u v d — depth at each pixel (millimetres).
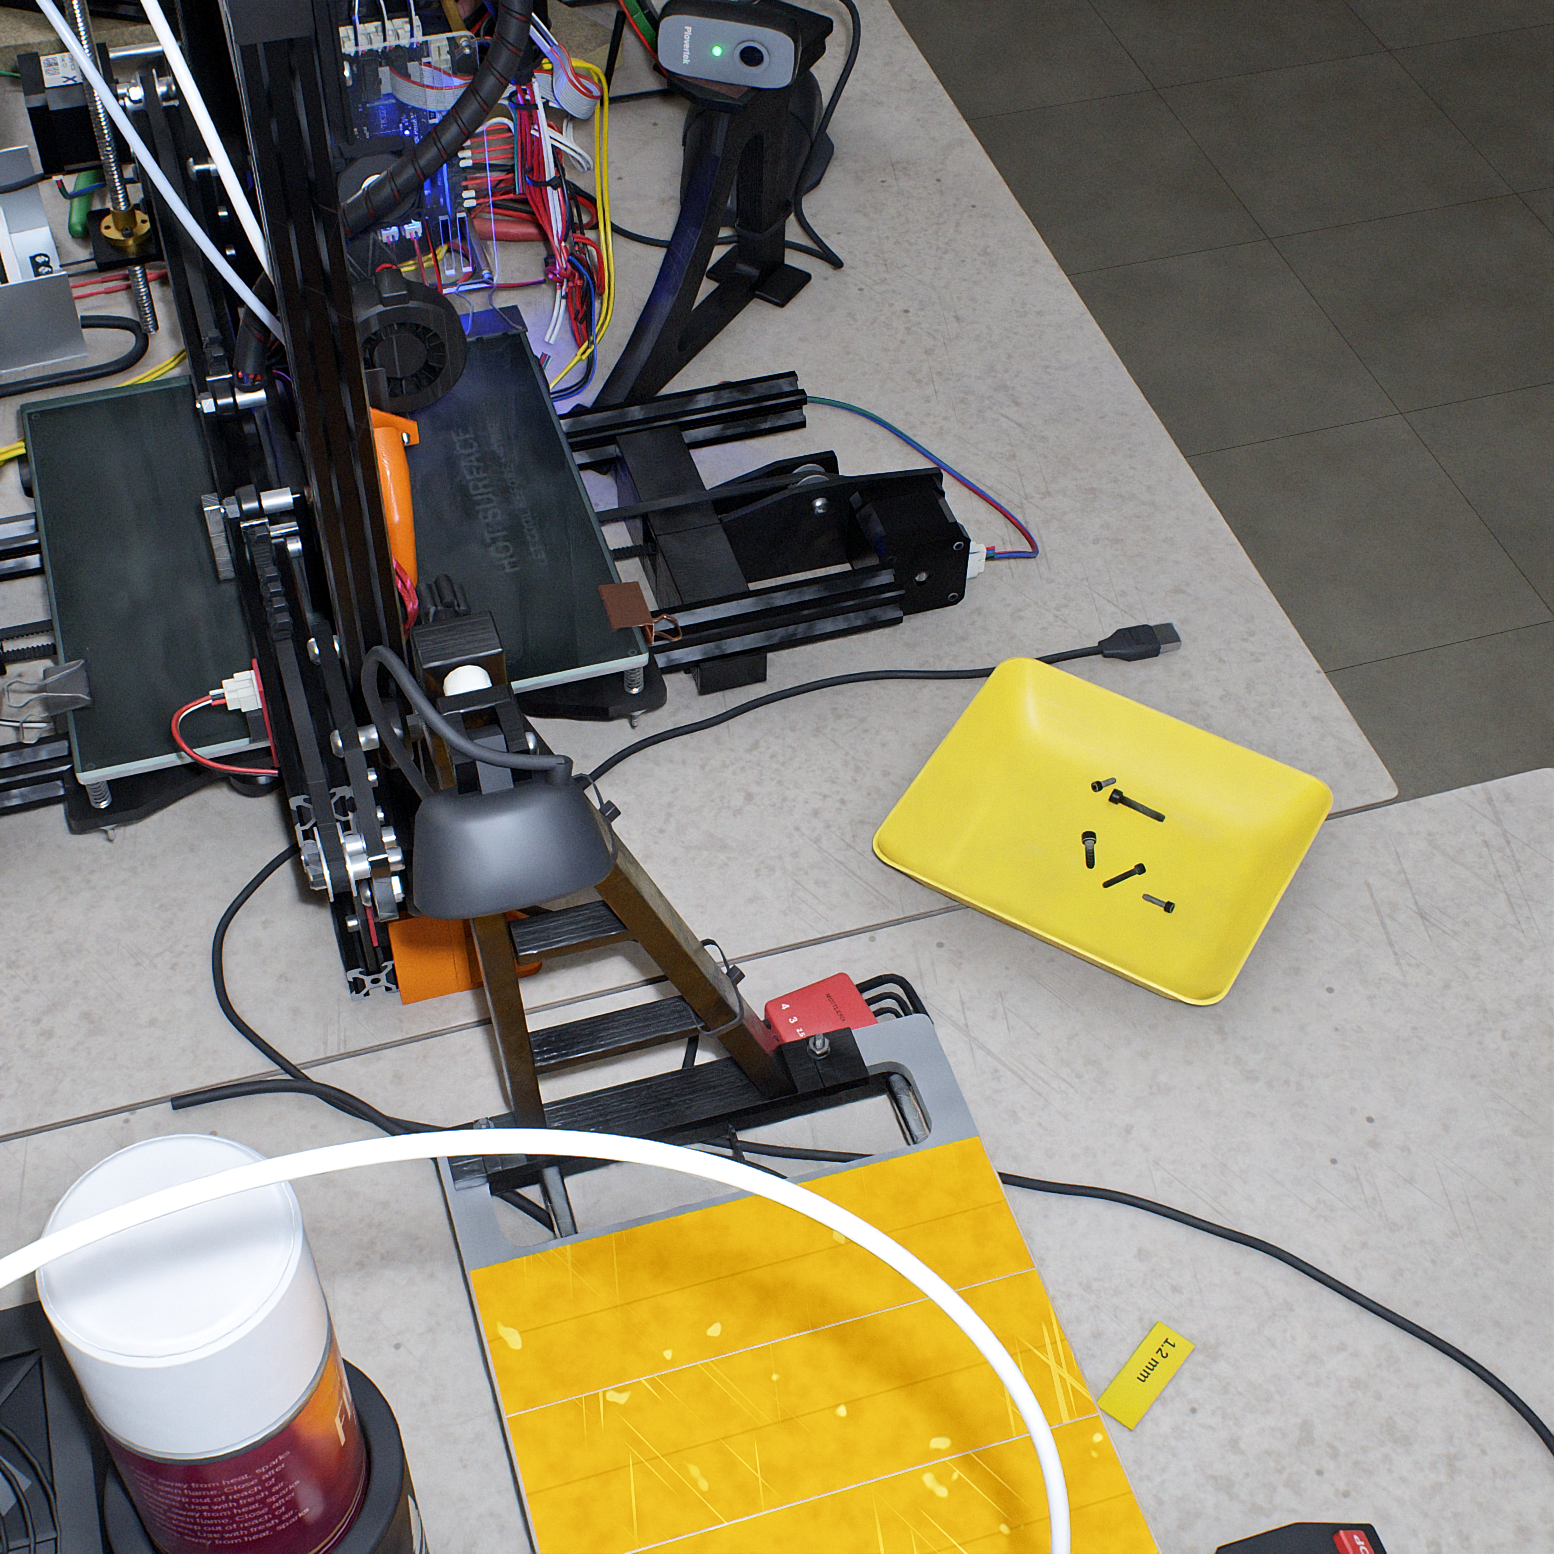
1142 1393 766
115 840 917
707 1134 802
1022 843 923
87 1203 544
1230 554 1040
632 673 892
